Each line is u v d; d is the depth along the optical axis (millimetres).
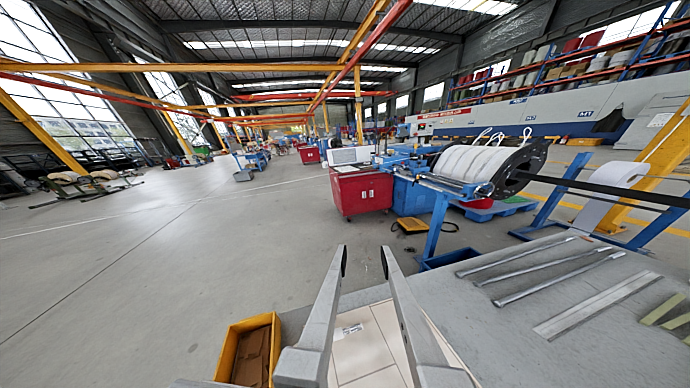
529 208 1941
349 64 4639
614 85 4931
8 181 4979
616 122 5024
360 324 392
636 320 370
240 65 4659
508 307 416
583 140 5449
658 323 362
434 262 1135
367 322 406
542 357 325
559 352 330
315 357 65
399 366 327
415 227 1654
